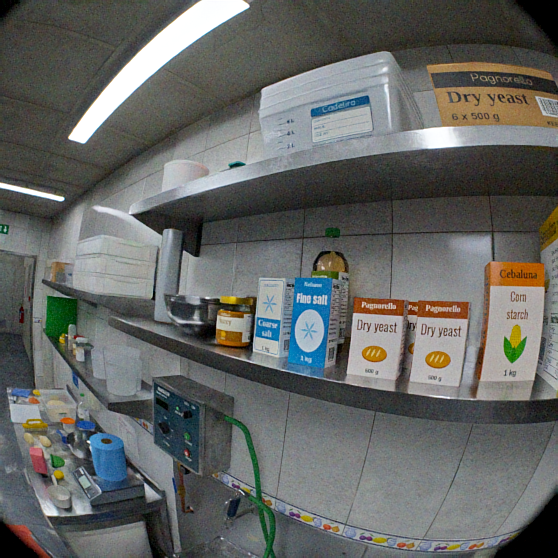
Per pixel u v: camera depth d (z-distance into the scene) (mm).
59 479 925
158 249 1328
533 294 333
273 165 546
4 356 4365
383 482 586
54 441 1292
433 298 606
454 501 444
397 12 526
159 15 607
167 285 954
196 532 985
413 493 526
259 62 872
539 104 254
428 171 502
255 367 513
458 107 359
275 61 862
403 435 589
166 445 932
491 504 364
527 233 466
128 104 1113
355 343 470
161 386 972
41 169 1747
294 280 620
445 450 511
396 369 425
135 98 1072
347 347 719
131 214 917
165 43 681
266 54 827
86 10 486
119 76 824
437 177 517
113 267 1108
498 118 314
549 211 423
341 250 771
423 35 585
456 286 574
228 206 895
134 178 1641
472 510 396
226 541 845
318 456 718
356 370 461
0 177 1722
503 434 425
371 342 455
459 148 341
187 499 1039
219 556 728
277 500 767
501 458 405
